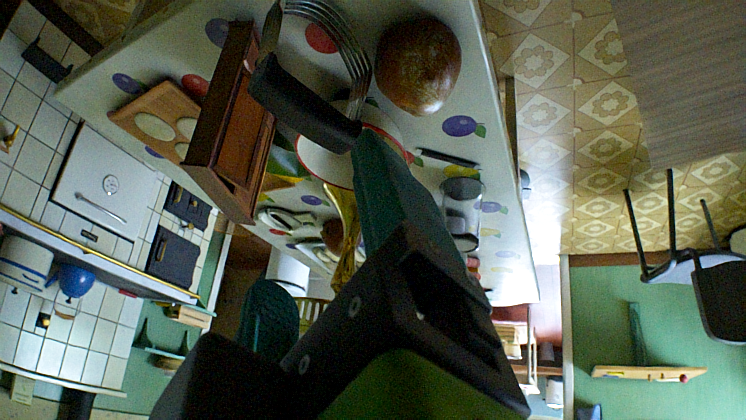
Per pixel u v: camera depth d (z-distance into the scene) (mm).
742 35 302
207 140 364
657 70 367
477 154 585
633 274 2630
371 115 477
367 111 478
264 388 76
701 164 1702
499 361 90
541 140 1790
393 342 65
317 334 82
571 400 2519
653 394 2303
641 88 393
